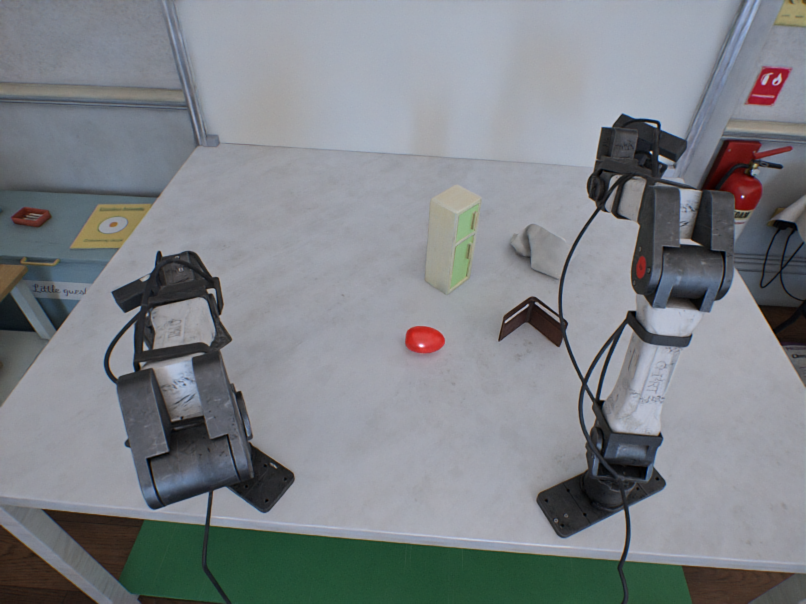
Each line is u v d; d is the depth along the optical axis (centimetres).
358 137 149.6
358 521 74.4
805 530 75.3
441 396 90.7
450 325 103.1
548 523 75.1
